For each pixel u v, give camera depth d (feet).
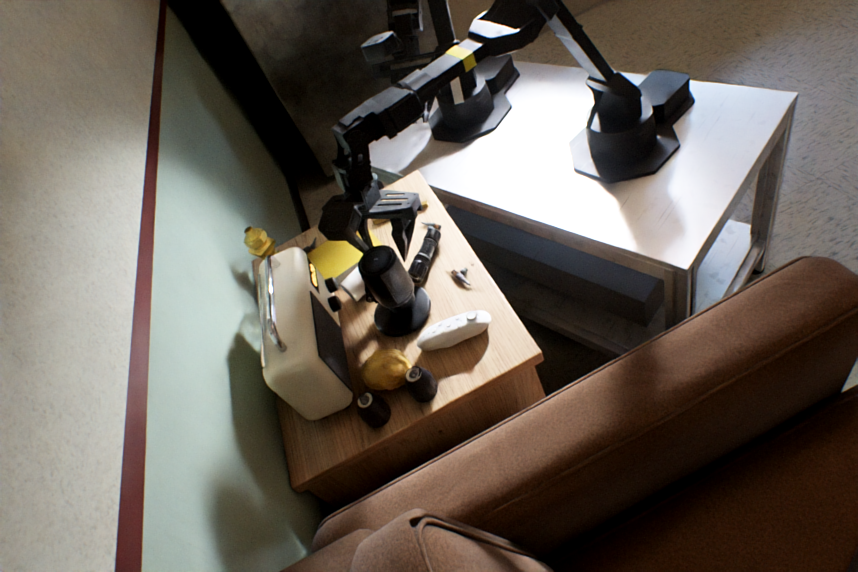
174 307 2.387
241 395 2.582
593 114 3.291
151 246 2.475
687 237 2.882
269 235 4.832
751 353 2.159
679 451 2.275
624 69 6.960
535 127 3.961
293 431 2.757
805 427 2.437
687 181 3.132
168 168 3.215
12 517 1.155
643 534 2.364
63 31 2.746
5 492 1.170
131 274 2.173
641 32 7.377
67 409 1.470
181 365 2.186
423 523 1.588
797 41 6.162
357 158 2.377
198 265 2.899
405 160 4.264
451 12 7.337
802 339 2.150
